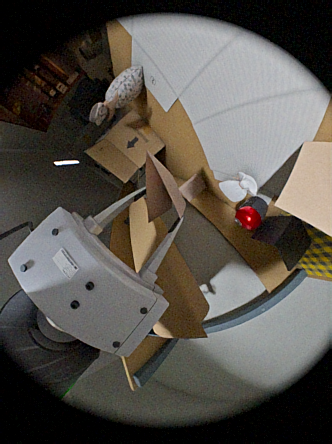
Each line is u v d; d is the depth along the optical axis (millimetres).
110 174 3020
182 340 150
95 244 53
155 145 328
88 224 53
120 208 82
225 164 170
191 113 95
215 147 148
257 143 56
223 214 334
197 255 363
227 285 213
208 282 268
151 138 294
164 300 51
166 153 435
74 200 1112
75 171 1458
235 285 193
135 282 55
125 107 162
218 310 175
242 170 133
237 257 240
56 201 714
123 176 337
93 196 1743
